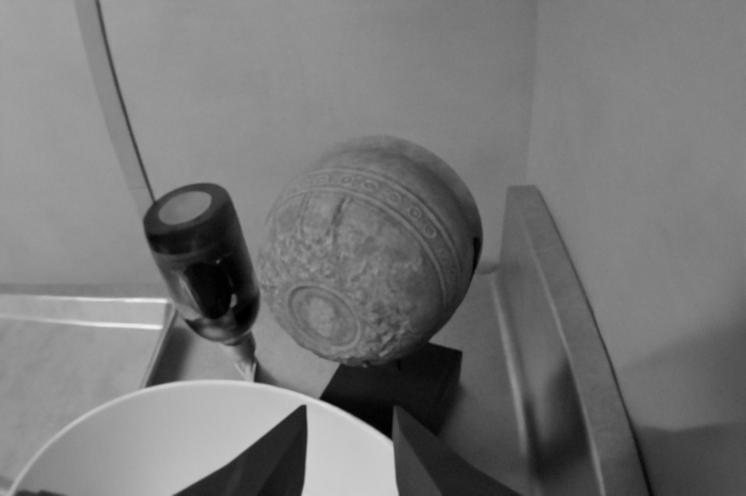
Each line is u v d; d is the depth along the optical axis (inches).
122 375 14.19
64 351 15.06
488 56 13.70
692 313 5.92
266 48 13.70
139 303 16.00
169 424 9.34
